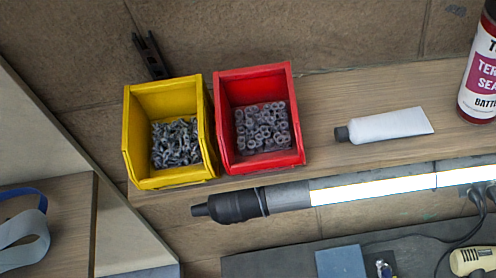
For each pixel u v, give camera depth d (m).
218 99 0.564
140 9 0.545
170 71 0.644
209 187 0.605
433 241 1.226
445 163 0.683
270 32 0.618
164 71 0.624
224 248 1.201
